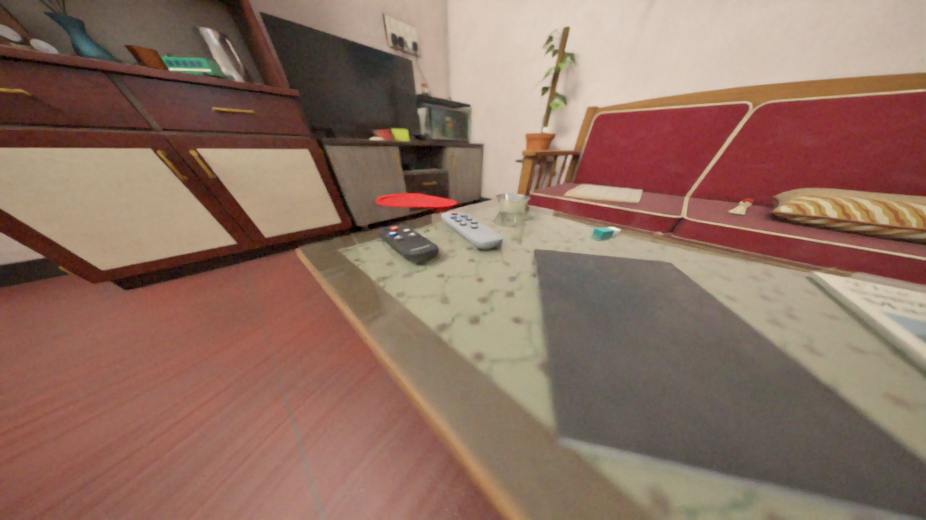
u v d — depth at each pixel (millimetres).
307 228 1094
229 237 901
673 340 147
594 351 137
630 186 1066
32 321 653
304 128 903
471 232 302
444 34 1445
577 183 1232
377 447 401
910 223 456
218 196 823
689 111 831
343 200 1217
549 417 115
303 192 1008
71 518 319
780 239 545
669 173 948
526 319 180
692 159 883
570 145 1288
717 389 117
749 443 96
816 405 111
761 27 728
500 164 1679
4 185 550
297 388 493
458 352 151
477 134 1685
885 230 479
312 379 513
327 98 1052
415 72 1432
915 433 112
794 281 243
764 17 716
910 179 616
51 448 389
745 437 98
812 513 87
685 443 95
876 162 635
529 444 105
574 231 373
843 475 87
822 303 209
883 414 120
